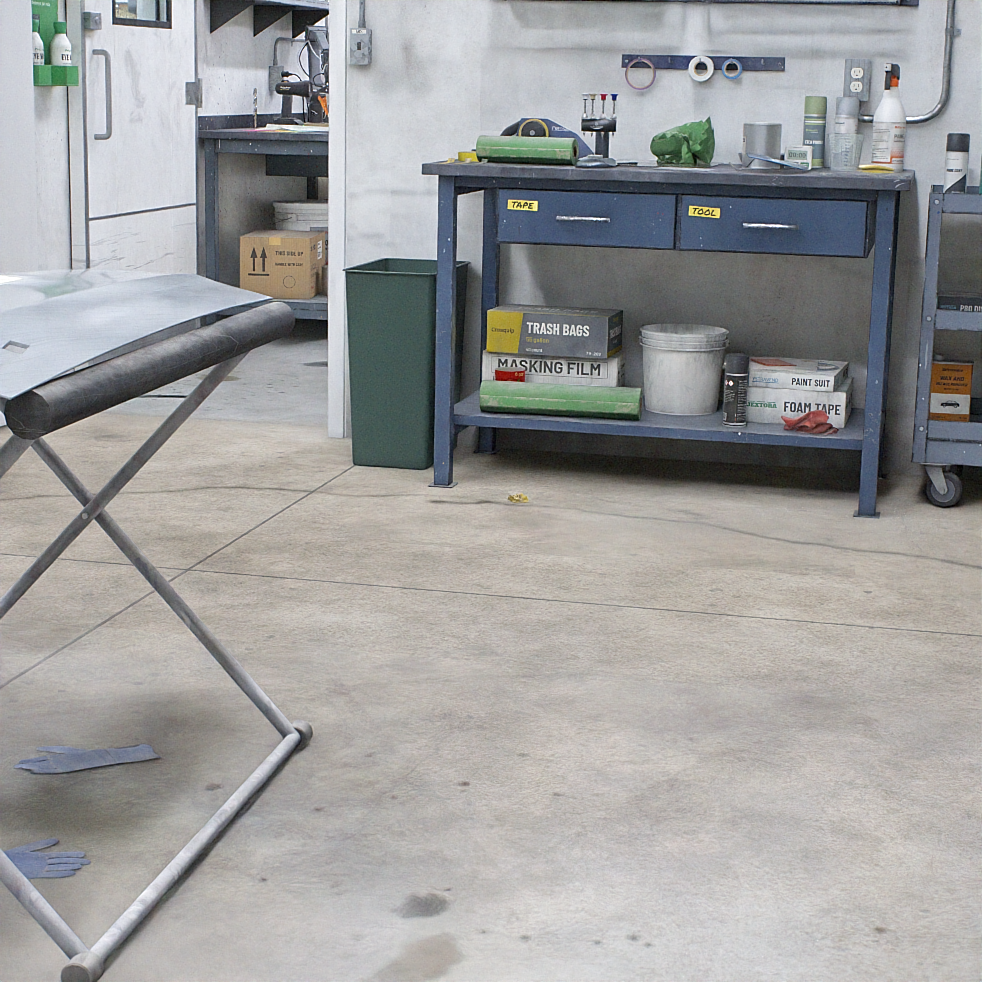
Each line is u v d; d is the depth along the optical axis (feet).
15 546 14.941
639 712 11.293
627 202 16.540
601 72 18.397
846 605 13.731
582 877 8.922
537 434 19.276
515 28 18.509
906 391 18.313
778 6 17.881
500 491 17.325
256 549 15.008
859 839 9.439
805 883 8.902
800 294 18.369
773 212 16.260
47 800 9.726
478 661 12.225
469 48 18.655
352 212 19.272
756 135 17.111
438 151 18.935
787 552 15.267
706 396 17.698
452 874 8.926
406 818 9.594
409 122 18.946
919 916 8.566
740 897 8.734
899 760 10.567
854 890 8.834
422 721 11.056
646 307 18.752
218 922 8.363
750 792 10.043
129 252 23.568
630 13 18.220
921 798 10.003
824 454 18.623
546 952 8.141
